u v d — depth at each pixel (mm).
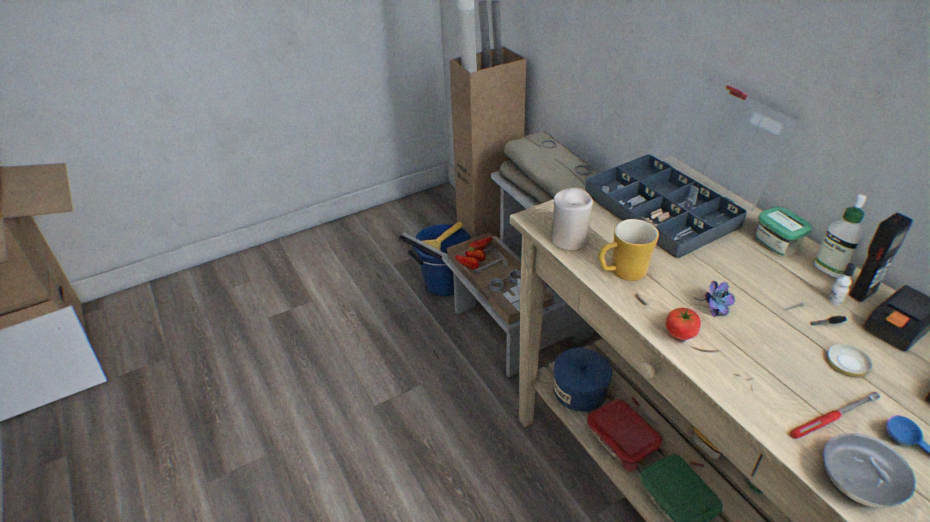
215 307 2287
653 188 1465
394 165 2705
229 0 2029
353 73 2381
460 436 1838
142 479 1757
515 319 1831
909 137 1084
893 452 885
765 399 1001
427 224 2641
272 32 2151
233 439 1851
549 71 1937
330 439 1842
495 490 1703
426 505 1676
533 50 1973
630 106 1674
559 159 1813
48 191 1862
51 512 1686
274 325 2208
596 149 1866
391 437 1842
